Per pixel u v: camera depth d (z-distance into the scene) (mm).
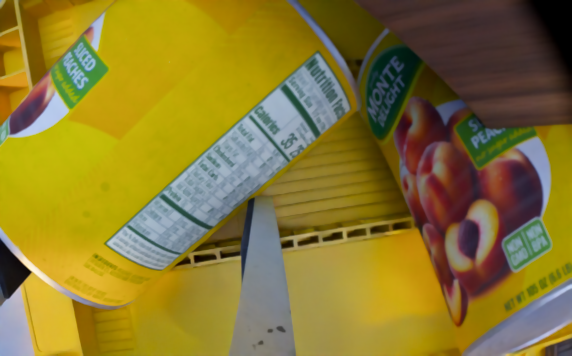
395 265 174
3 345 235
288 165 123
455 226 99
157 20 101
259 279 91
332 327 187
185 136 108
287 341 73
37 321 203
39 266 132
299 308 190
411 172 117
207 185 117
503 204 81
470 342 96
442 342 171
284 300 83
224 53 96
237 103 102
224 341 202
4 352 236
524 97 57
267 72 97
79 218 123
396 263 174
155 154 111
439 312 170
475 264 91
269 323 78
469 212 92
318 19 167
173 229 127
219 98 102
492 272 85
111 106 110
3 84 197
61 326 200
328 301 186
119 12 110
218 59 97
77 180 119
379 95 125
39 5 190
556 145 69
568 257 63
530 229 73
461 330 102
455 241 99
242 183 120
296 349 193
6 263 140
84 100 113
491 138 84
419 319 174
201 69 99
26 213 127
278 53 94
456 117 94
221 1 92
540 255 70
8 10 191
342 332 186
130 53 105
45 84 125
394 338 178
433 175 105
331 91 100
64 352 200
